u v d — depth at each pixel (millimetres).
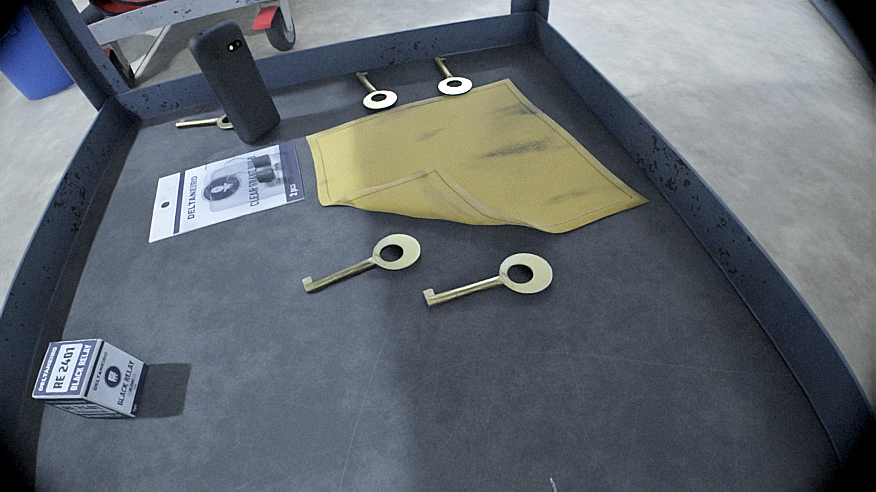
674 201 303
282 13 740
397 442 220
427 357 249
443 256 295
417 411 229
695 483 190
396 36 452
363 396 237
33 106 826
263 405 239
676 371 228
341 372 248
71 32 367
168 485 212
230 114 367
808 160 487
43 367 213
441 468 209
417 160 363
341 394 239
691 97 589
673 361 232
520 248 293
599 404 222
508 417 222
